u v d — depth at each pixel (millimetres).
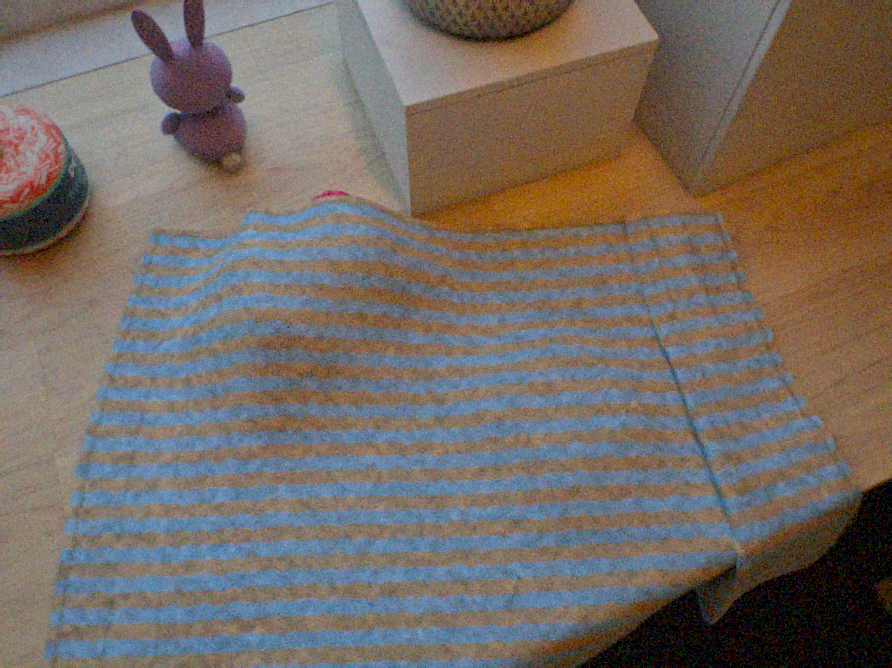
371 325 670
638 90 713
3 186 665
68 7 869
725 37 639
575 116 713
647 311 712
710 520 624
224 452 643
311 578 599
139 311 705
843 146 812
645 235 739
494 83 634
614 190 781
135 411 661
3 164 677
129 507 623
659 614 1018
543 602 593
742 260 745
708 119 704
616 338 697
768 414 667
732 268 735
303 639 579
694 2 658
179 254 734
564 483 619
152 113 820
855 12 610
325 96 834
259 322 631
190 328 678
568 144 749
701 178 750
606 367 671
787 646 1002
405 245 694
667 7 695
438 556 608
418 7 642
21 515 622
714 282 726
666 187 784
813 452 647
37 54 858
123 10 892
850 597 1031
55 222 711
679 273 722
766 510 620
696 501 631
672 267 725
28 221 688
